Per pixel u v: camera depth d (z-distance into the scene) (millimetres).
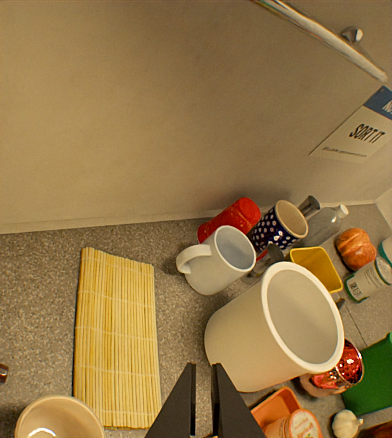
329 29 304
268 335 438
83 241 536
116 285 516
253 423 118
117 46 314
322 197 1011
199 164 566
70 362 423
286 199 888
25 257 466
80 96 346
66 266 496
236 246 622
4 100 304
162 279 581
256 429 114
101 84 345
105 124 398
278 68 439
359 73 524
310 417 492
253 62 411
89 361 428
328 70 485
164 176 552
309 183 861
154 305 534
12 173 394
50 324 436
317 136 657
